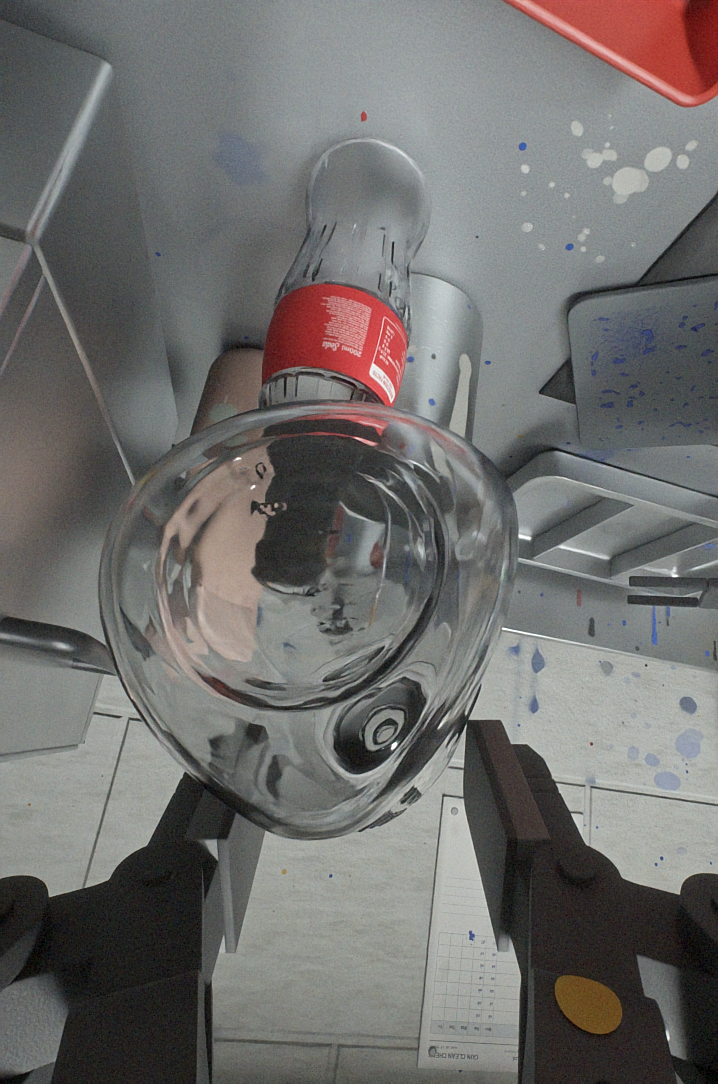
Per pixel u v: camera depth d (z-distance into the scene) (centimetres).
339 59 19.3
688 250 24.0
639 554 54.1
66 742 30.8
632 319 27.2
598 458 41.1
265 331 33.2
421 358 25.7
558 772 56.7
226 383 32.8
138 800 47.1
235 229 26.6
